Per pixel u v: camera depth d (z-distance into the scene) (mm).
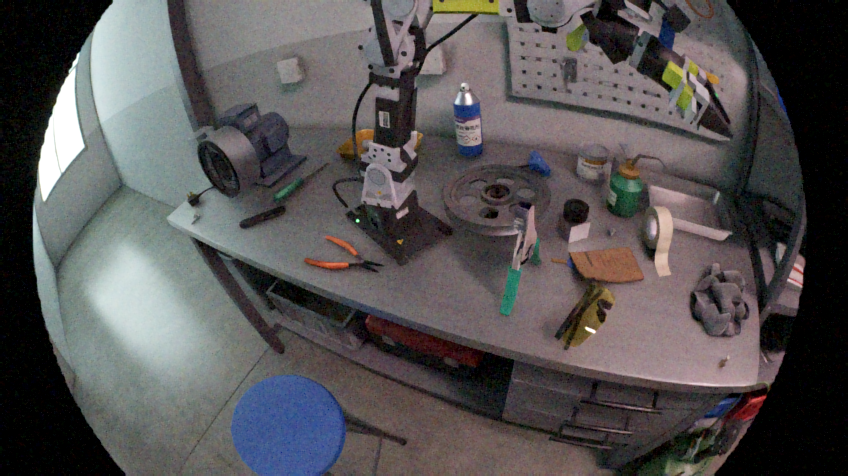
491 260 617
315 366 1413
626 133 747
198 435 1109
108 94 2199
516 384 611
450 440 1097
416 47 440
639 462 820
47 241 2201
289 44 1013
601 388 501
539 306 526
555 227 656
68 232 2788
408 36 425
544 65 724
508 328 505
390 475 1006
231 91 1302
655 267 534
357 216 751
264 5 926
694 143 647
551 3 300
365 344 1266
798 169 350
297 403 689
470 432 1112
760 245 455
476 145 876
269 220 810
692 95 249
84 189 3051
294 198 868
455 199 647
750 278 439
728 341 368
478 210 626
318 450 595
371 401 1263
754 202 558
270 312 1679
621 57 315
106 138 3119
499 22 714
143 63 1496
